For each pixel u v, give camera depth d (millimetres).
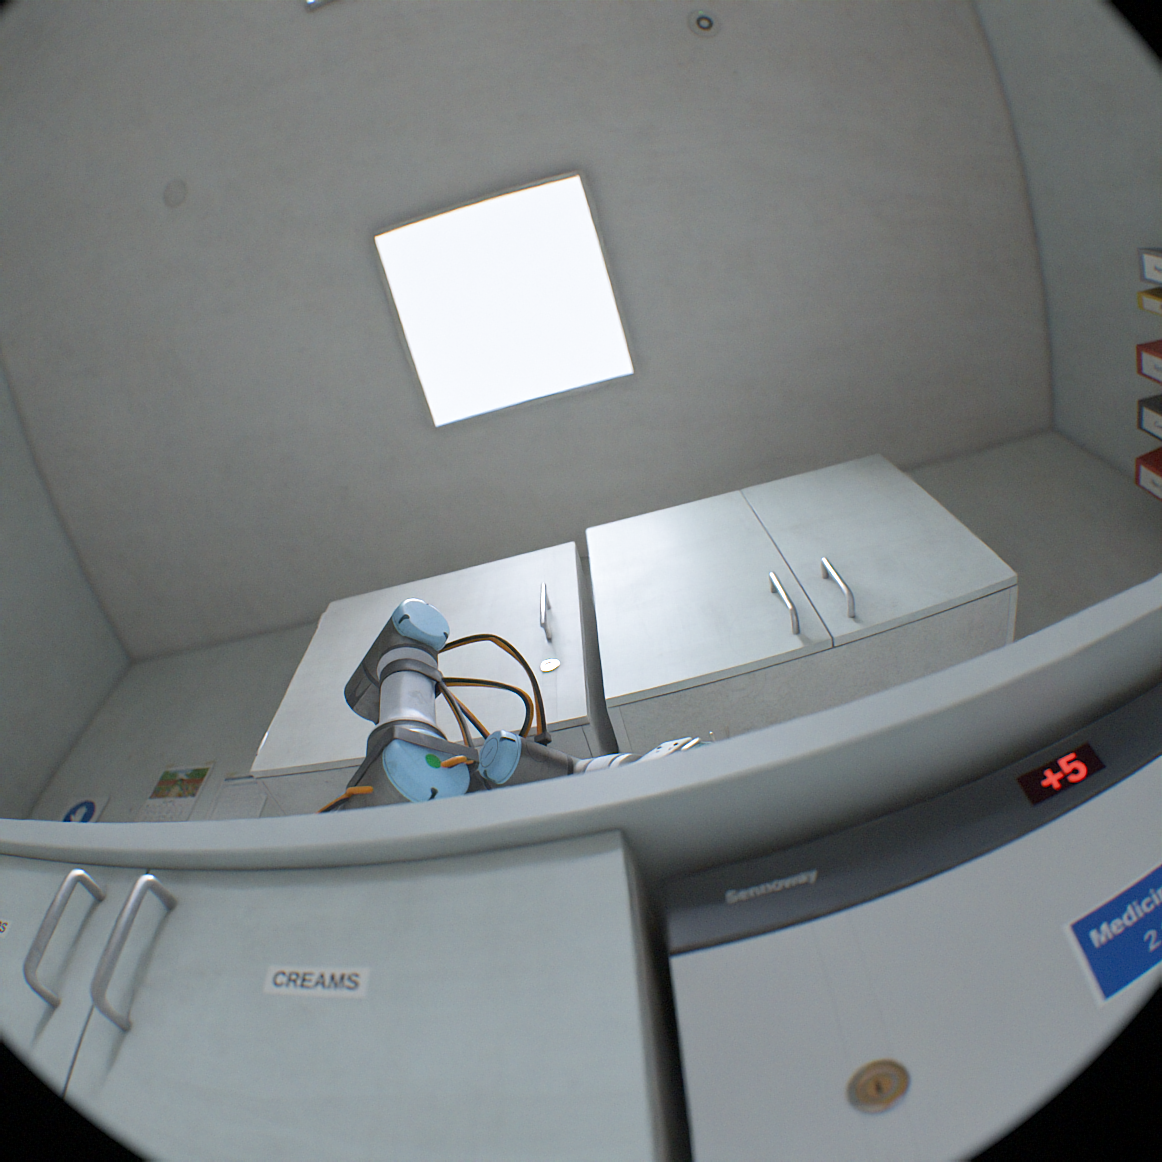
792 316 1875
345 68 1561
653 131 1664
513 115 1643
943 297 1834
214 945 374
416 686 773
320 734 1146
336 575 2191
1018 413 1981
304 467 2042
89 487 2050
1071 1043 184
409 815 445
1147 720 349
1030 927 269
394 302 1809
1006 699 390
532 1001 310
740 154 1686
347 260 1797
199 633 2286
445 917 379
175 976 346
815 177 1704
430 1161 217
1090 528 1453
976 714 393
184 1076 264
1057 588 1317
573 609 1314
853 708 421
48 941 335
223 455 2020
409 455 2034
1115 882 259
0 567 1724
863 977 293
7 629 1696
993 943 273
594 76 1597
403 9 1491
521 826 418
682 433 2017
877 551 1147
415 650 819
